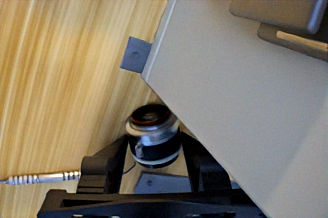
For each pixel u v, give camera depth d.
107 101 0.269
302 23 0.086
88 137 0.277
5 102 0.244
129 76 0.266
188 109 0.176
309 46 0.084
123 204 0.157
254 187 0.111
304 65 0.102
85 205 0.163
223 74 0.152
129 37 0.253
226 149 0.134
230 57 0.149
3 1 0.216
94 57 0.252
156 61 0.241
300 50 0.097
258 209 0.154
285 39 0.096
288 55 0.111
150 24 0.255
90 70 0.255
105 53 0.253
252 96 0.127
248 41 0.138
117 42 0.253
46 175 0.272
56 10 0.230
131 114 0.280
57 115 0.261
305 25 0.085
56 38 0.238
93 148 0.282
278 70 0.115
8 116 0.249
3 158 0.261
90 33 0.244
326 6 0.083
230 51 0.150
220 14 0.167
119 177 0.237
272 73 0.118
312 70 0.098
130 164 0.300
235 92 0.139
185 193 0.177
